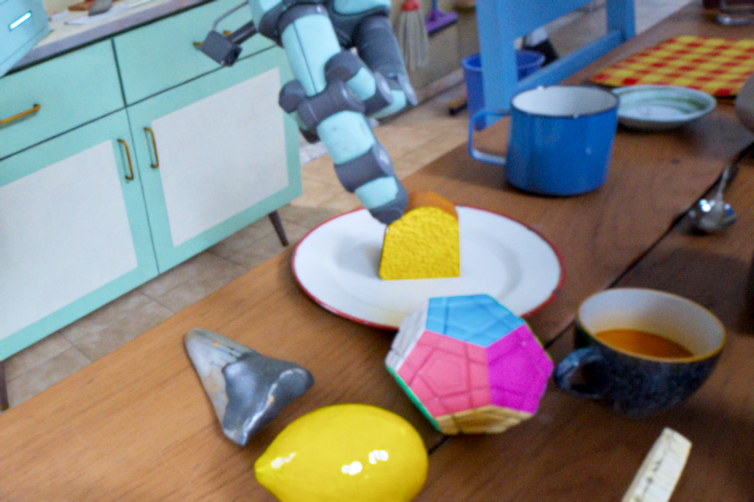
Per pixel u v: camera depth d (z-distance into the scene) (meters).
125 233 1.581
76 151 1.438
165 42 1.464
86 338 1.804
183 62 1.508
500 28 0.775
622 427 0.316
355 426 0.295
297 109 0.354
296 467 0.299
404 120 2.585
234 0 1.525
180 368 0.452
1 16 0.638
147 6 1.427
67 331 1.854
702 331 0.304
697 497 0.272
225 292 0.521
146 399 0.433
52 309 1.543
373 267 0.492
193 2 1.457
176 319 0.505
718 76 0.615
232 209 1.743
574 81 0.715
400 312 0.430
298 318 0.467
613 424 0.319
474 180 0.576
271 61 1.647
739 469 0.276
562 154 0.493
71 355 1.747
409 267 0.462
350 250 0.521
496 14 0.771
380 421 0.296
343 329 0.444
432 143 2.334
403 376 0.336
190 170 1.623
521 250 0.450
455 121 2.455
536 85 0.847
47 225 1.460
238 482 0.353
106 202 1.522
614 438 0.312
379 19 0.400
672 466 0.159
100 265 1.574
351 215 0.551
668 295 0.319
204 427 0.397
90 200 1.498
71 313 1.577
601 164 0.492
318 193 2.214
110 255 1.579
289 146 1.781
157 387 0.441
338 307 0.445
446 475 0.322
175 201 1.630
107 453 0.398
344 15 0.398
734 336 0.343
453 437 0.341
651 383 0.292
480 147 0.630
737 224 0.426
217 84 1.580
